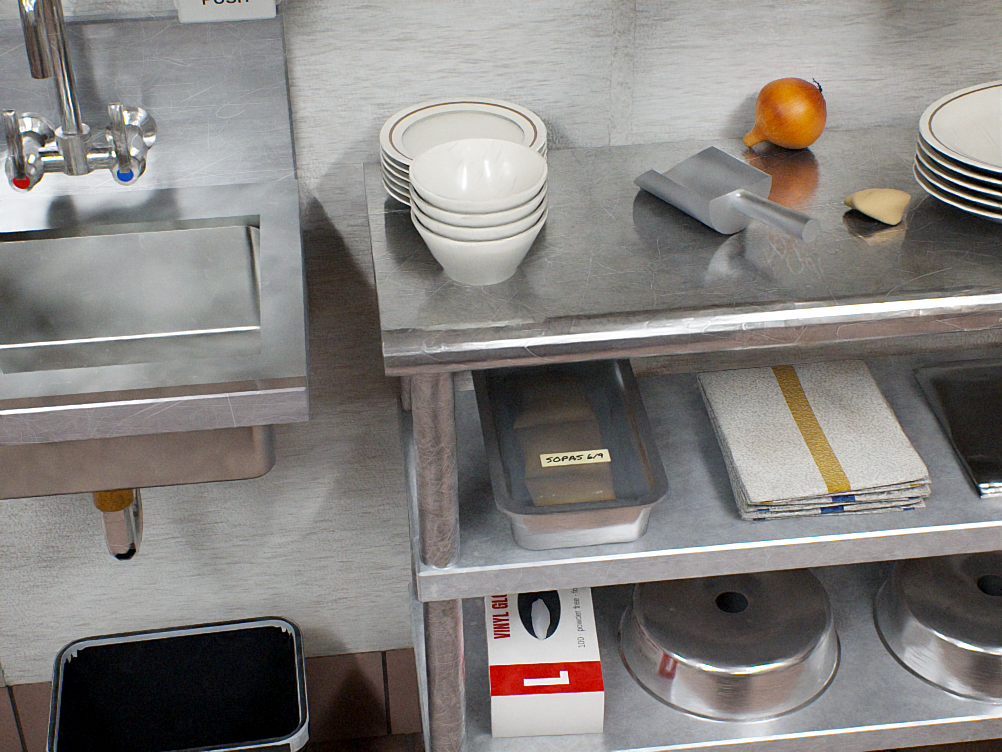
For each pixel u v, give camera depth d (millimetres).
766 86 1780
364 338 1955
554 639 1939
